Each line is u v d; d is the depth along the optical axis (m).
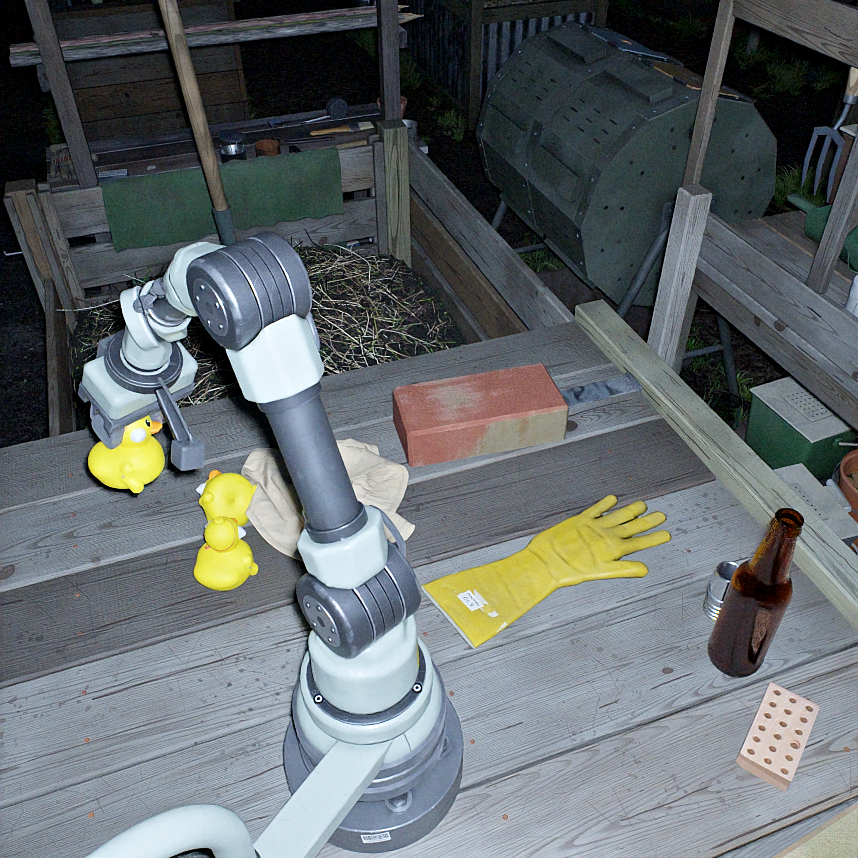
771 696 0.877
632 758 0.849
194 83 1.635
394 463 1.148
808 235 1.882
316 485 0.592
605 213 2.135
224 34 2.226
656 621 0.977
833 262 1.488
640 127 2.013
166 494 1.143
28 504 1.134
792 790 0.823
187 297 0.577
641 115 2.027
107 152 2.594
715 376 2.907
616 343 1.367
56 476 1.173
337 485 0.598
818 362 1.570
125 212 2.095
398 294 2.051
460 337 1.949
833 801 0.815
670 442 1.216
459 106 4.688
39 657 0.947
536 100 2.350
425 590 0.998
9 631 0.974
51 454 1.208
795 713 0.862
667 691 0.906
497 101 2.511
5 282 3.440
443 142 4.517
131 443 0.849
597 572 1.007
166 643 0.959
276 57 5.679
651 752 0.853
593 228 2.152
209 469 1.181
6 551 1.067
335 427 1.248
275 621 0.981
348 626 0.615
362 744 0.703
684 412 1.231
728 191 2.233
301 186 2.212
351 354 1.768
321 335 1.829
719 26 1.611
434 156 4.384
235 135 2.653
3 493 1.148
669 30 6.023
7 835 0.796
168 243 2.182
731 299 1.815
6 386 2.904
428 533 1.085
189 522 1.103
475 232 1.933
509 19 4.327
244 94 4.126
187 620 0.984
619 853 0.779
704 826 0.797
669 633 0.964
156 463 0.869
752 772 0.834
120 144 2.642
